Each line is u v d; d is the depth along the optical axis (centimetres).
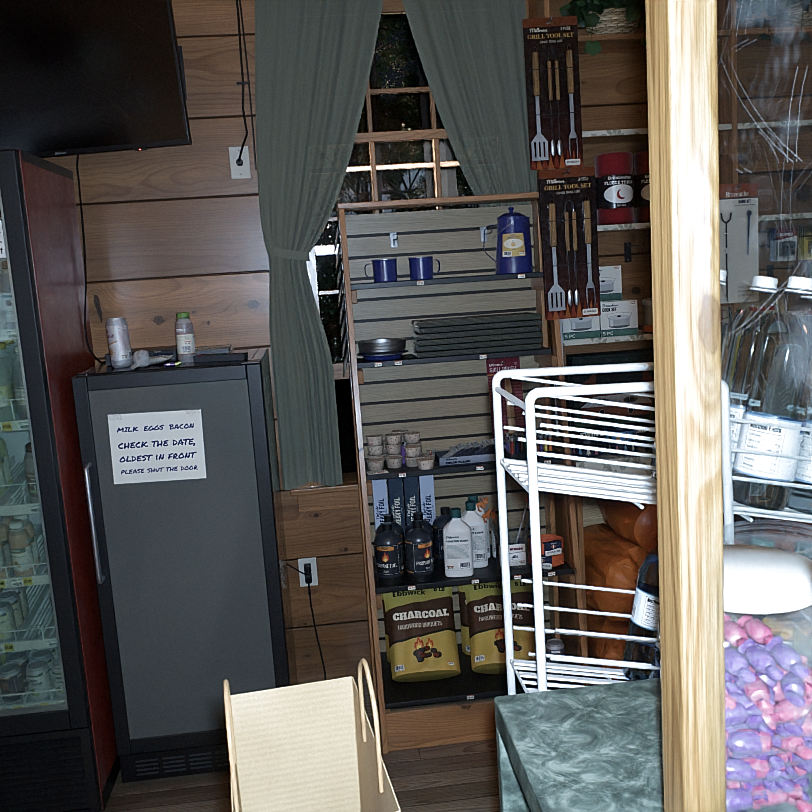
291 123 325.4
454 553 314.2
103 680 291.0
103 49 292.7
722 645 63.2
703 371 60.1
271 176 327.5
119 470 279.7
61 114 298.7
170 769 296.0
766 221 343.9
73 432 279.4
